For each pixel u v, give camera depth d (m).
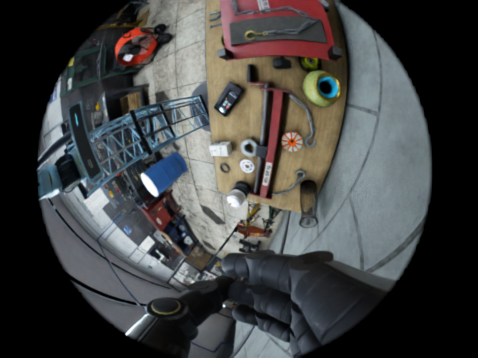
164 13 0.702
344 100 0.285
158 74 1.466
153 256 2.944
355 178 0.234
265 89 0.365
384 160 0.123
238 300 0.065
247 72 0.362
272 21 0.168
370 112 0.161
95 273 0.516
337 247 0.219
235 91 0.416
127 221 2.316
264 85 0.387
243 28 0.207
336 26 0.123
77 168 0.248
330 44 0.148
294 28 0.161
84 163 0.240
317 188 0.504
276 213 1.885
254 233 2.315
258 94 0.414
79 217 1.038
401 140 0.071
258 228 2.339
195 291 0.063
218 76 0.427
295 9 0.111
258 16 0.170
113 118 1.655
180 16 0.762
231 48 0.262
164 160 1.990
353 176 0.246
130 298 0.728
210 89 0.471
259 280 0.059
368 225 0.135
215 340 0.675
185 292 0.061
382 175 0.126
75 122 0.185
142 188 2.677
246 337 0.309
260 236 2.356
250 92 0.421
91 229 1.287
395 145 0.088
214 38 0.328
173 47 1.128
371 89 0.134
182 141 2.007
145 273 2.689
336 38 0.162
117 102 1.612
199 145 1.898
